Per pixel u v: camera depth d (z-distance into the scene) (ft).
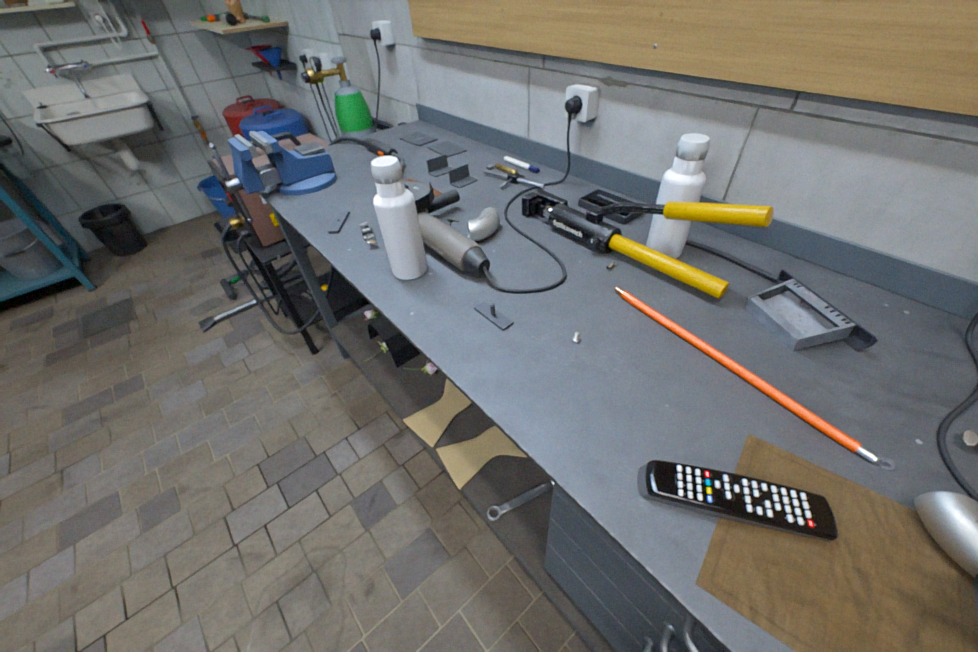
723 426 1.727
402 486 4.599
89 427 5.439
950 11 1.637
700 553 1.377
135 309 7.310
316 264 8.080
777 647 1.186
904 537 1.375
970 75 1.675
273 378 5.911
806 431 1.689
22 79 7.160
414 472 4.718
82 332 6.913
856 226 2.303
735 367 1.910
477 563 3.983
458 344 2.173
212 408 5.564
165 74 8.297
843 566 1.324
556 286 2.497
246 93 9.315
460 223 3.141
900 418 1.710
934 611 1.225
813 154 2.295
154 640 3.660
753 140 2.487
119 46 7.702
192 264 8.343
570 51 3.006
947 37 1.673
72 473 4.948
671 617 1.767
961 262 2.048
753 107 2.405
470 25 3.633
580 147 3.508
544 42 3.138
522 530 3.564
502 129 4.146
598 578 2.245
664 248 2.579
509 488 3.847
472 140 4.505
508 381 1.969
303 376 5.911
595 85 3.118
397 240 2.415
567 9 2.867
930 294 2.169
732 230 2.809
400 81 5.150
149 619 3.782
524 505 3.723
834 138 2.191
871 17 1.804
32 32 6.978
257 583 3.955
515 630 3.572
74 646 3.662
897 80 1.836
